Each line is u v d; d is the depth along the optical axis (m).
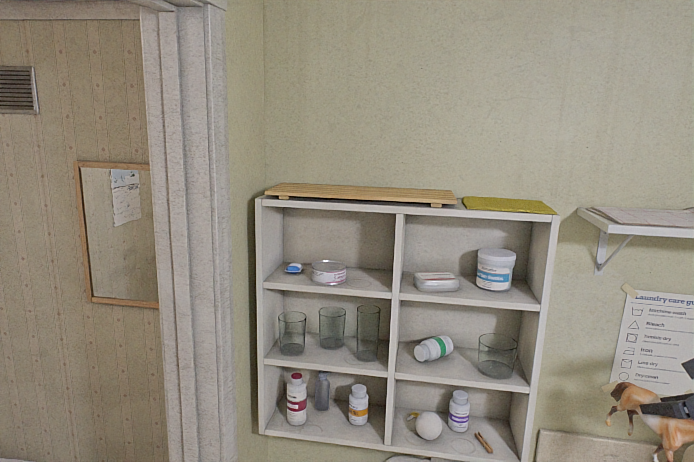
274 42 1.207
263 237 1.148
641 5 1.060
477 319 1.276
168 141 0.940
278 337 1.326
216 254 0.995
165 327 1.049
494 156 1.182
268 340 1.241
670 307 1.190
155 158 0.964
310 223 1.292
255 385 1.323
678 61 1.073
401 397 1.364
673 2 1.049
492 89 1.148
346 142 1.233
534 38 1.109
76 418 2.014
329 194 1.092
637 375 1.242
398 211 1.070
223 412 1.080
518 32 1.112
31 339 1.961
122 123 1.686
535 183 1.180
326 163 1.254
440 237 1.243
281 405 1.362
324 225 1.287
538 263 1.110
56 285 1.882
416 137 1.202
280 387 1.385
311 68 1.207
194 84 0.917
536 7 1.095
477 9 1.115
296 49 1.202
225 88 0.964
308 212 1.286
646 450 1.266
